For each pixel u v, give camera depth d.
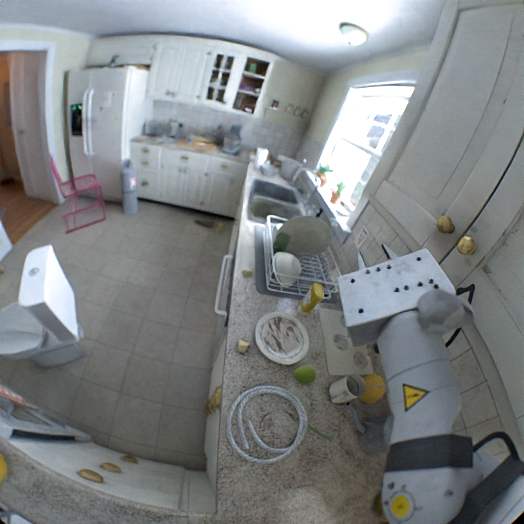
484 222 0.197
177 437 0.863
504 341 0.131
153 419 0.898
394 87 0.783
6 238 1.115
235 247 1.092
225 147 2.299
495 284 0.171
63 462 0.219
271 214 1.595
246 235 1.066
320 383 0.567
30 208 1.681
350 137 1.556
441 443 0.067
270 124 2.402
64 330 0.692
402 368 0.141
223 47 1.513
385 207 0.455
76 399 0.762
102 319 1.250
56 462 0.195
